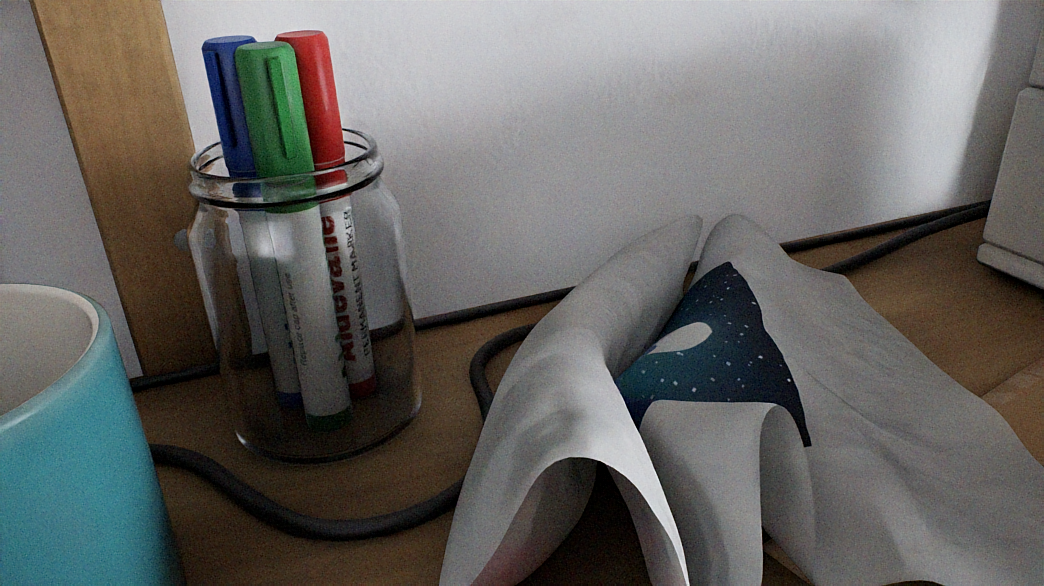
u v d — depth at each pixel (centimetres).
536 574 23.1
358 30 33.2
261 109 23.2
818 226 47.4
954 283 38.7
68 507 15.8
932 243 43.0
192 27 30.9
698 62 39.7
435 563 23.6
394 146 35.9
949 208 47.6
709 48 39.6
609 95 38.7
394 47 34.0
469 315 37.0
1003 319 35.3
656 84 39.4
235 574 23.5
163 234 31.0
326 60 25.1
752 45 40.4
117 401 17.2
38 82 29.8
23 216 31.6
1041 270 36.4
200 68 31.6
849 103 44.3
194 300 32.5
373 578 23.2
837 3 41.2
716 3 38.7
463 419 30.1
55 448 15.3
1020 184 36.3
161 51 28.2
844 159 45.9
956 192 50.5
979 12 44.9
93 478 16.3
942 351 33.1
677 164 41.9
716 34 39.4
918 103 46.1
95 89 28.0
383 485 26.9
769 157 43.9
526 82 36.9
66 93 27.7
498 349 34.2
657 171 41.6
